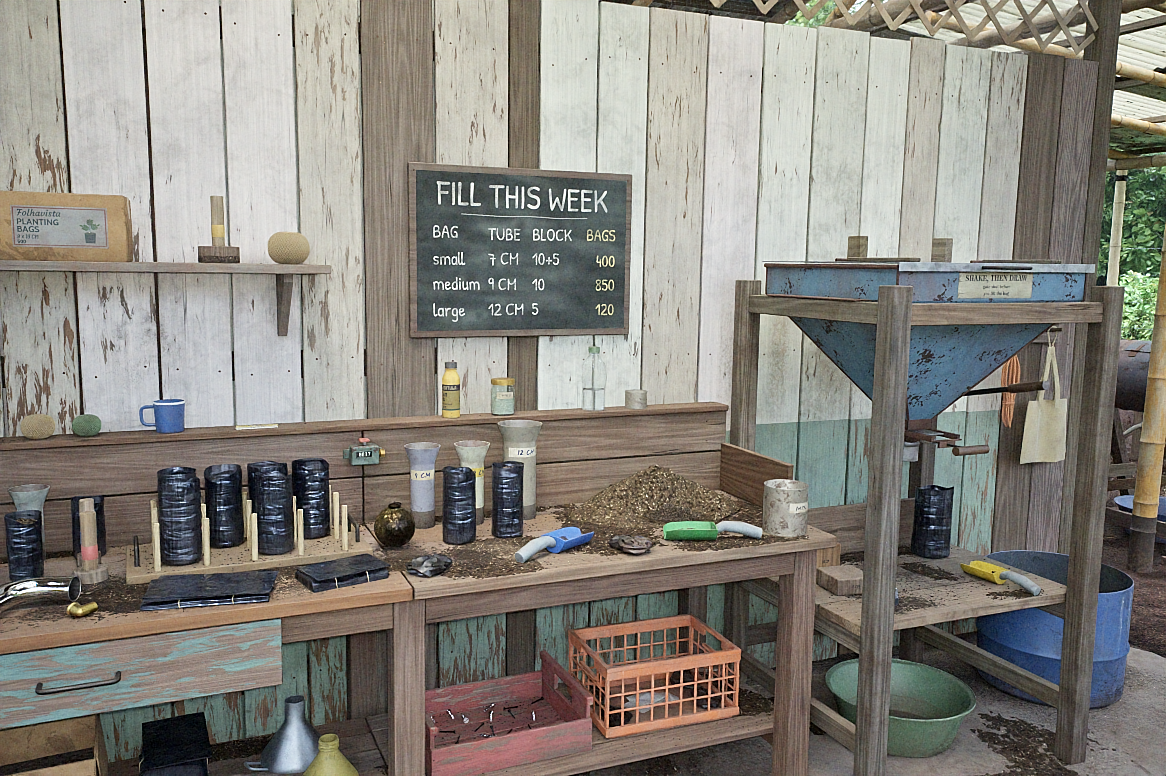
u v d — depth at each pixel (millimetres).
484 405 2826
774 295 2860
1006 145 3486
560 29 2775
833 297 2689
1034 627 3214
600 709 2592
